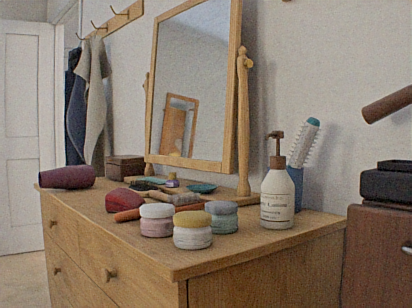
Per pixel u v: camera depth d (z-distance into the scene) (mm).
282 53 947
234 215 691
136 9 1589
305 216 801
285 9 927
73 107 1999
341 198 824
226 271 591
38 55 2932
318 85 861
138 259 594
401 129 697
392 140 715
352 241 578
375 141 747
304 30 883
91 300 896
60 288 1184
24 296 2117
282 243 647
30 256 2856
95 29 2024
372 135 753
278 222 697
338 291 803
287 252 680
